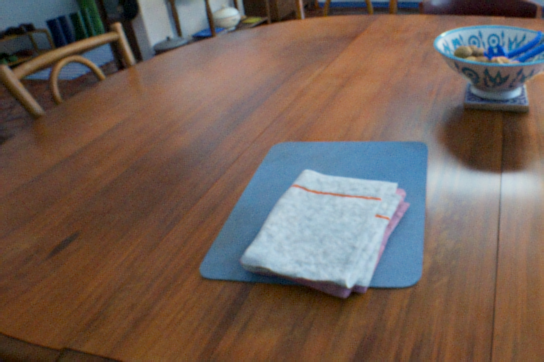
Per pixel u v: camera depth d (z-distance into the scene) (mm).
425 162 703
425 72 1050
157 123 854
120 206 610
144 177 679
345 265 473
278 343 416
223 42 1347
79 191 644
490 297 468
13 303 448
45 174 689
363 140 773
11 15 3766
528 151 730
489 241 546
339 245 501
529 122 819
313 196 583
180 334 420
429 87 971
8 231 558
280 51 1231
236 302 461
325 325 438
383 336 426
